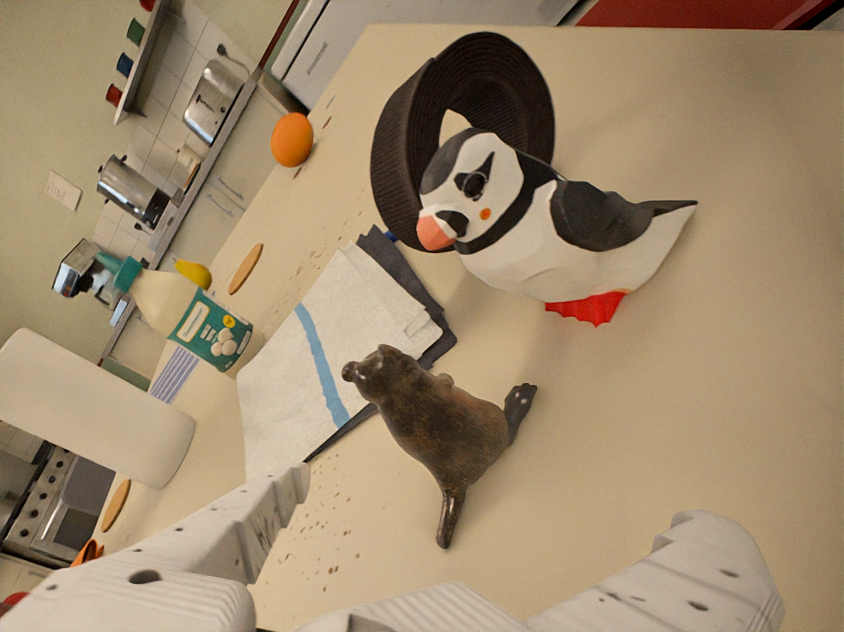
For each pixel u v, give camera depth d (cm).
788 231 10.6
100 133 237.0
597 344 13.4
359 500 19.6
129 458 46.8
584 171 17.3
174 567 6.9
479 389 16.6
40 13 202.7
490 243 12.3
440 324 20.2
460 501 14.5
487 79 16.7
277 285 49.2
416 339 20.8
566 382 13.7
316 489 23.0
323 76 165.9
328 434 23.6
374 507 18.5
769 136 12.0
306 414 26.1
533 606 11.5
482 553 13.4
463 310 19.6
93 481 123.5
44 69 218.4
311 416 25.4
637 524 10.4
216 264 108.9
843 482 8.1
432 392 13.0
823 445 8.5
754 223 11.3
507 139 18.5
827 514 8.0
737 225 11.6
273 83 205.1
